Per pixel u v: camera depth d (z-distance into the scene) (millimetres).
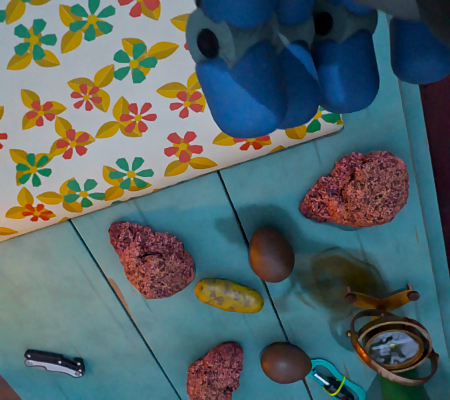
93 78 500
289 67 86
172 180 543
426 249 568
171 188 565
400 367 550
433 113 915
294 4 80
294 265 605
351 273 600
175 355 726
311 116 91
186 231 597
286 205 559
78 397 816
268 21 74
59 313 707
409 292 579
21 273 672
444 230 937
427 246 566
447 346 680
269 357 647
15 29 482
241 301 605
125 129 517
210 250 608
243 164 537
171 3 450
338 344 671
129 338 718
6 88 518
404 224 553
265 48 74
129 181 540
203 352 714
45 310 708
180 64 480
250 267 616
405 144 501
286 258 541
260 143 496
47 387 812
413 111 505
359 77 91
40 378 801
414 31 88
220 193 561
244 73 73
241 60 73
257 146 500
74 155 538
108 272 650
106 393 800
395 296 587
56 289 681
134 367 753
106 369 765
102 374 773
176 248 590
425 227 553
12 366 792
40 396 829
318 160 523
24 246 644
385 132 497
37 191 560
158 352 727
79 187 549
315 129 480
